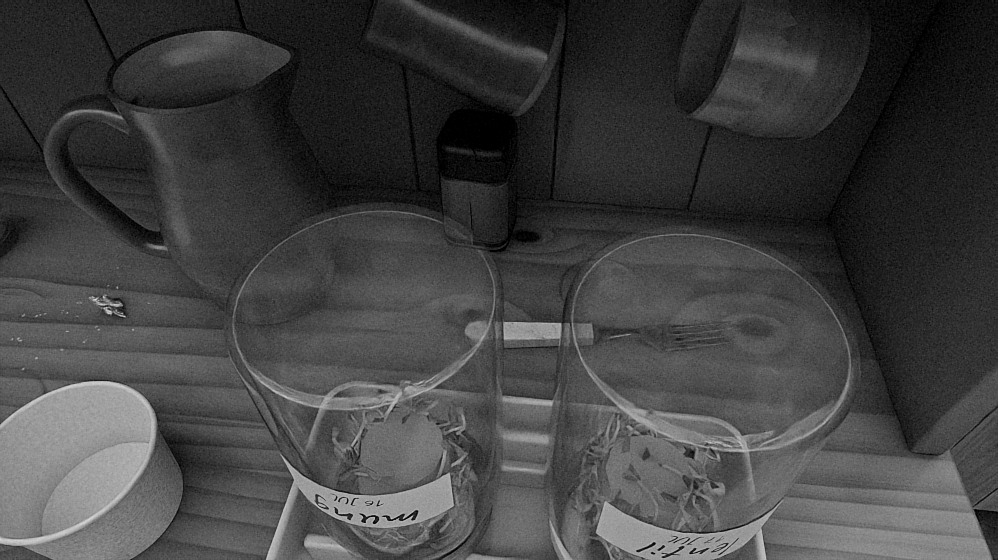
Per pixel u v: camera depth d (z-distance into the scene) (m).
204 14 0.462
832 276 0.491
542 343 0.441
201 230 0.380
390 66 0.475
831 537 0.356
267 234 0.391
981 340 0.334
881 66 0.431
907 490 0.375
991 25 0.348
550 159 0.521
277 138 0.374
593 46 0.445
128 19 0.472
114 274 0.495
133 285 0.487
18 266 0.501
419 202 0.552
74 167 0.388
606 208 0.546
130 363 0.438
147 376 0.430
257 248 0.392
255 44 0.384
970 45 0.364
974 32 0.362
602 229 0.528
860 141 0.475
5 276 0.494
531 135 0.506
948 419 0.359
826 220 0.535
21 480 0.346
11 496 0.338
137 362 0.438
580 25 0.435
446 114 0.500
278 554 0.320
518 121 0.497
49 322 0.462
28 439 0.348
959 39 0.375
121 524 0.322
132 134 0.554
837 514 0.365
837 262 0.502
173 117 0.327
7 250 0.513
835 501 0.370
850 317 0.464
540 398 0.418
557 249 0.512
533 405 0.377
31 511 0.350
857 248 0.478
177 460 0.389
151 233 0.435
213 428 0.404
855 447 0.393
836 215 0.519
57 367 0.436
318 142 0.536
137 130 0.343
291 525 0.333
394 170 0.549
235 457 0.390
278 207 0.387
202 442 0.397
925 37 0.411
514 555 0.344
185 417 0.409
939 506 0.368
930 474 0.381
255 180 0.371
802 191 0.514
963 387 0.345
